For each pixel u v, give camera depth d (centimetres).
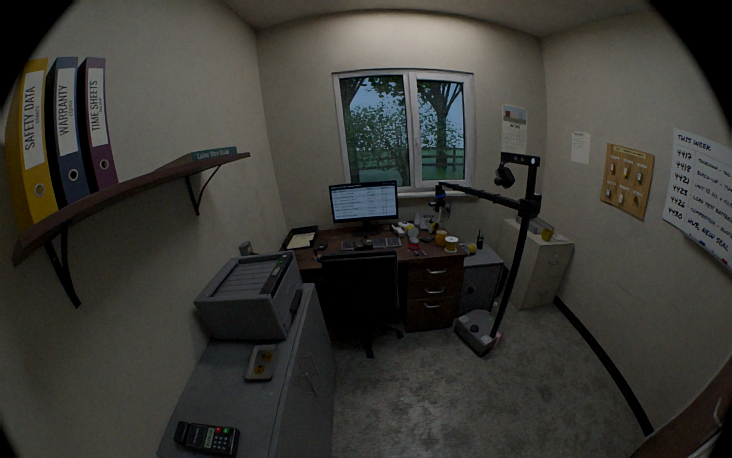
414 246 157.6
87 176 18.9
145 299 52.8
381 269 122.8
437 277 153.1
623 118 61.7
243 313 75.3
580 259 141.7
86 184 17.8
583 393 96.9
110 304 38.3
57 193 12.9
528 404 107.6
